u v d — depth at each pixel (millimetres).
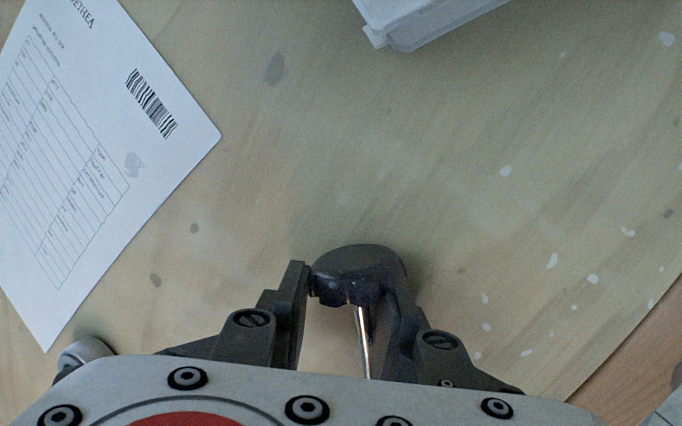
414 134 111
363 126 115
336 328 149
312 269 117
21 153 171
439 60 99
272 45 113
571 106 90
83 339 199
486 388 79
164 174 146
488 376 83
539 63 88
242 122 128
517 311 121
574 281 110
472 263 121
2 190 188
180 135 137
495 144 103
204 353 83
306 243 139
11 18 140
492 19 88
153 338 188
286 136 125
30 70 148
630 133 86
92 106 144
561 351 120
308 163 126
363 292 105
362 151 119
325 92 114
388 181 120
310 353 158
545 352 123
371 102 111
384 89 108
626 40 75
